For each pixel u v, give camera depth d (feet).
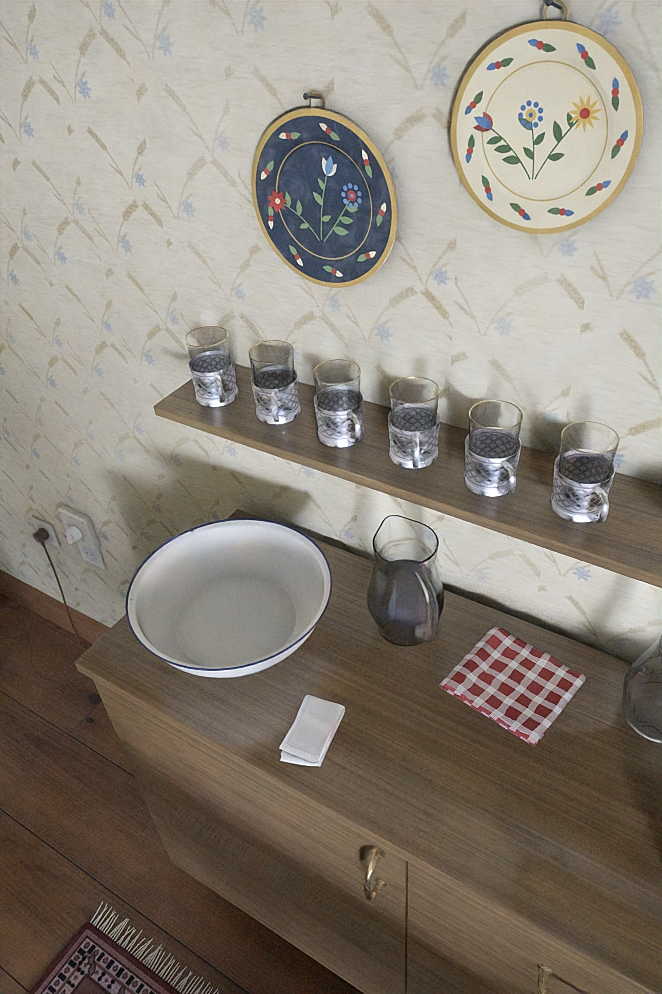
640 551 2.971
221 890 5.315
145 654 4.115
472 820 3.297
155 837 6.247
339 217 3.329
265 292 3.869
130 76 3.548
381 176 3.091
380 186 3.121
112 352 4.877
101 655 4.128
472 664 3.887
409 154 3.029
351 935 4.347
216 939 5.618
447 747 3.575
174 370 4.638
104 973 5.469
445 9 2.650
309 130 3.158
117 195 4.042
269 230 3.547
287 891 4.518
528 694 3.751
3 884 6.024
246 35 3.113
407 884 3.543
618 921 2.951
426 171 3.031
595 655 3.928
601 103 2.524
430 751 3.565
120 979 5.432
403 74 2.859
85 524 6.372
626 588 3.704
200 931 5.668
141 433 5.236
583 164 2.660
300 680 3.921
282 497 4.785
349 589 4.392
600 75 2.470
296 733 3.640
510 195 2.848
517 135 2.727
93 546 6.535
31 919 5.806
